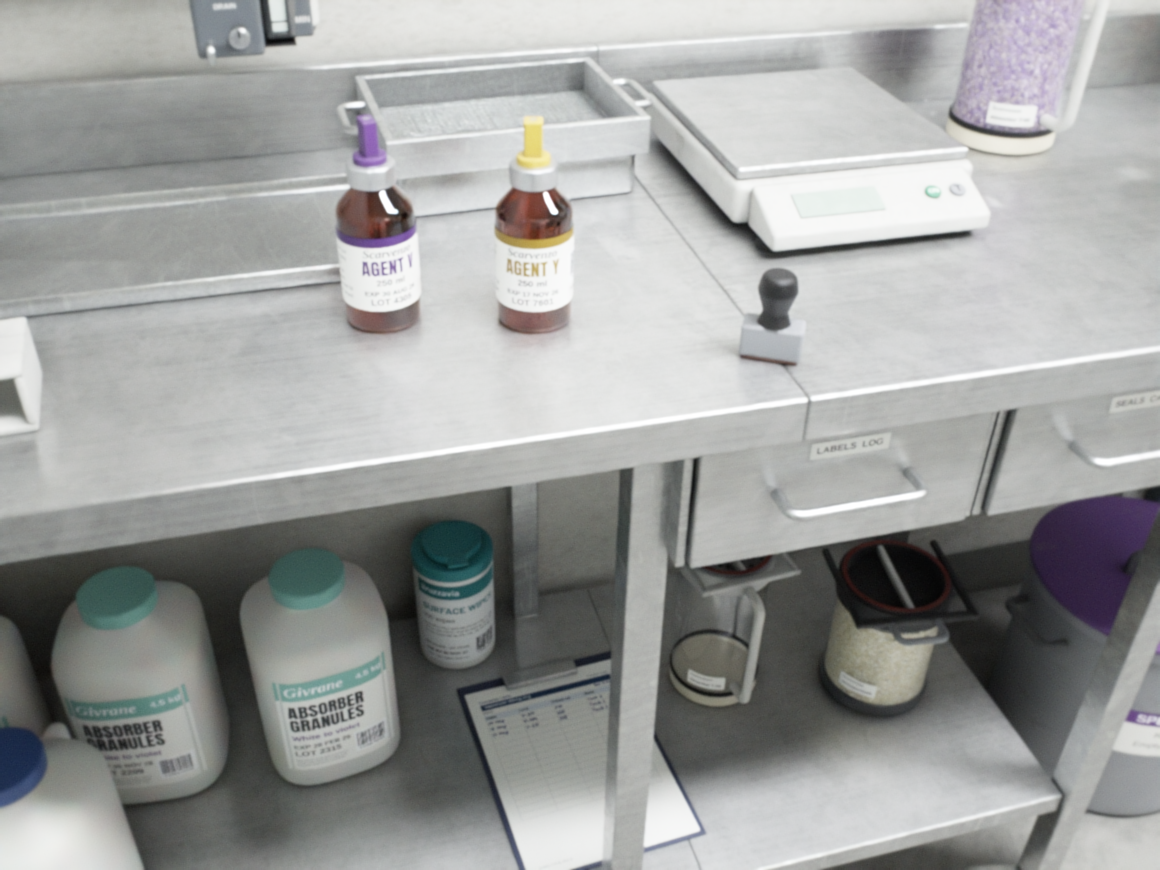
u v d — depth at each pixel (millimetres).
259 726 1486
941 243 1078
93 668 1262
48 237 1053
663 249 1058
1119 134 1323
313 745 1366
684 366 893
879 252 1060
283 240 1055
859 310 970
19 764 1094
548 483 1617
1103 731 1340
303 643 1295
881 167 1097
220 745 1409
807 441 912
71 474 769
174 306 957
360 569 1406
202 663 1337
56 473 770
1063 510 1657
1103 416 987
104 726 1297
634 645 1038
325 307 960
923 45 1361
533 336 926
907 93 1392
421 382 868
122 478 766
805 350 915
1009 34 1197
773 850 1348
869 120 1167
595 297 981
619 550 1001
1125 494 1864
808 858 1341
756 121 1158
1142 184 1203
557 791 1405
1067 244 1082
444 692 1539
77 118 1156
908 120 1169
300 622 1302
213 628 1605
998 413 965
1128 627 1258
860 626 1391
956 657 1605
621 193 1160
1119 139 1310
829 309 971
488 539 1520
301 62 1205
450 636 1533
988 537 1939
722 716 1513
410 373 878
